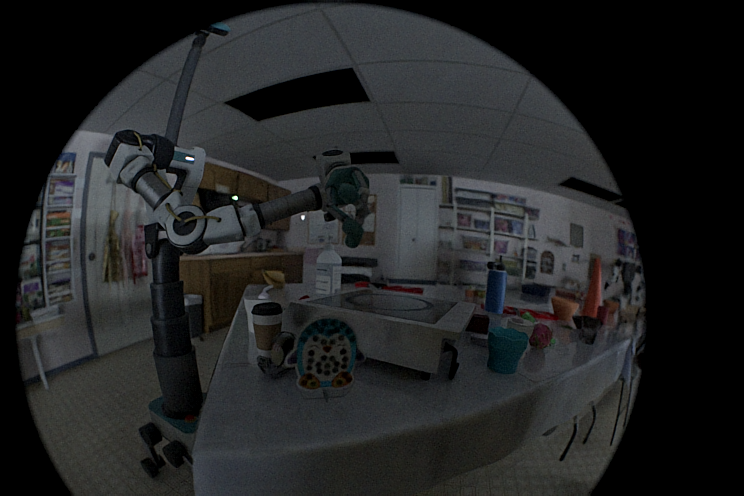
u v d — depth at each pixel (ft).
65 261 4.866
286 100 5.743
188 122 6.143
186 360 2.630
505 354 1.519
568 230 9.940
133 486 2.567
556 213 10.038
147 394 5.111
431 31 2.451
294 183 15.124
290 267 14.603
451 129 6.649
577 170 6.005
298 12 2.245
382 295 2.336
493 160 8.325
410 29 2.529
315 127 7.702
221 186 9.678
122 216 6.715
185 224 1.575
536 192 10.254
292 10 2.177
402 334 1.493
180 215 1.585
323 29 2.776
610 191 6.026
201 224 1.633
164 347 2.480
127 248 7.061
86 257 5.704
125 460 3.011
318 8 2.155
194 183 2.415
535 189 10.151
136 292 7.896
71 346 5.450
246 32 2.644
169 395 2.585
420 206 11.977
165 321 2.419
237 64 3.707
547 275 11.064
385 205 13.607
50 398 3.719
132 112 4.415
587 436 3.119
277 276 4.794
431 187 11.532
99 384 5.018
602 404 4.204
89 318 6.080
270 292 4.527
